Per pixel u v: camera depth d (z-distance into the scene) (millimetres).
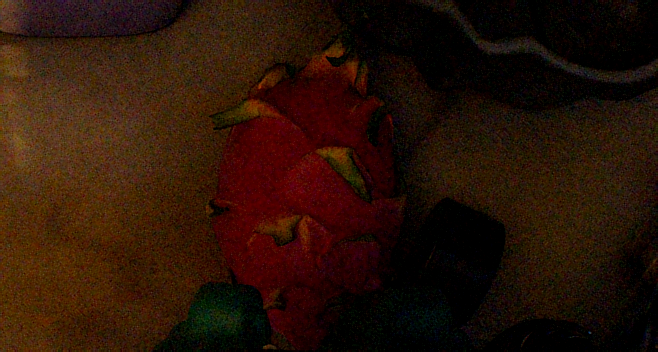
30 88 436
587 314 386
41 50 443
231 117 367
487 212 405
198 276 403
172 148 423
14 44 444
